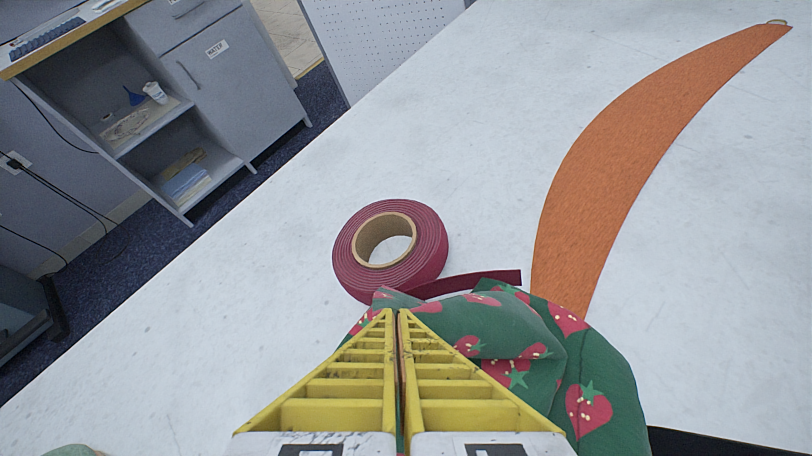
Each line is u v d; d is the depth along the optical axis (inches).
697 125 15.12
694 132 14.95
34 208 68.88
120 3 51.49
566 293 12.10
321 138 22.21
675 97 16.10
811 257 10.98
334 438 3.25
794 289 10.59
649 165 14.36
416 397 3.98
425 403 3.89
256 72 68.34
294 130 81.39
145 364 15.35
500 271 12.10
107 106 70.00
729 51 16.92
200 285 17.32
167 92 69.85
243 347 14.54
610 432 8.74
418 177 17.78
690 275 11.61
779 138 13.72
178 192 69.14
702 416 9.42
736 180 13.16
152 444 13.07
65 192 71.25
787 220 11.83
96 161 72.84
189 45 59.13
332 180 19.45
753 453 8.57
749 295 10.81
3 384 59.63
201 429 12.91
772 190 12.57
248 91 68.64
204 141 83.90
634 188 13.90
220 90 65.08
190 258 18.72
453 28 26.28
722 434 9.11
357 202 17.87
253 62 67.26
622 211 13.45
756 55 16.49
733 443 8.78
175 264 18.75
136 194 79.74
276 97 73.01
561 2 24.35
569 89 18.72
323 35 53.82
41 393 15.93
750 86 15.62
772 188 12.61
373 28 49.95
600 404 9.22
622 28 20.69
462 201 16.08
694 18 19.48
